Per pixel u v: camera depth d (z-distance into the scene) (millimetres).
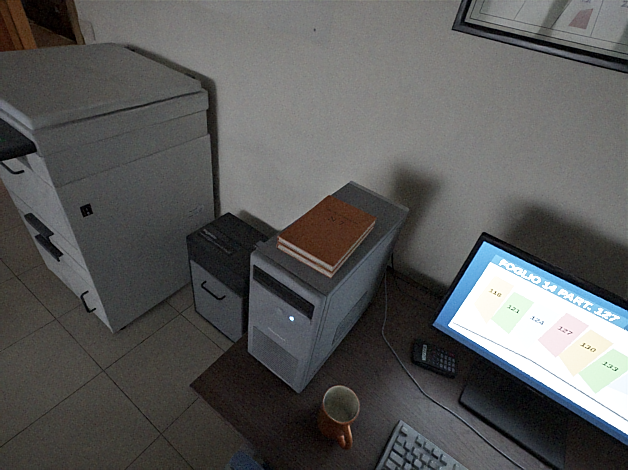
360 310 937
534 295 693
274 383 835
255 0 1112
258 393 811
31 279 1809
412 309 1069
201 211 1670
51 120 975
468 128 914
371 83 1013
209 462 1308
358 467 724
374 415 810
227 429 1401
